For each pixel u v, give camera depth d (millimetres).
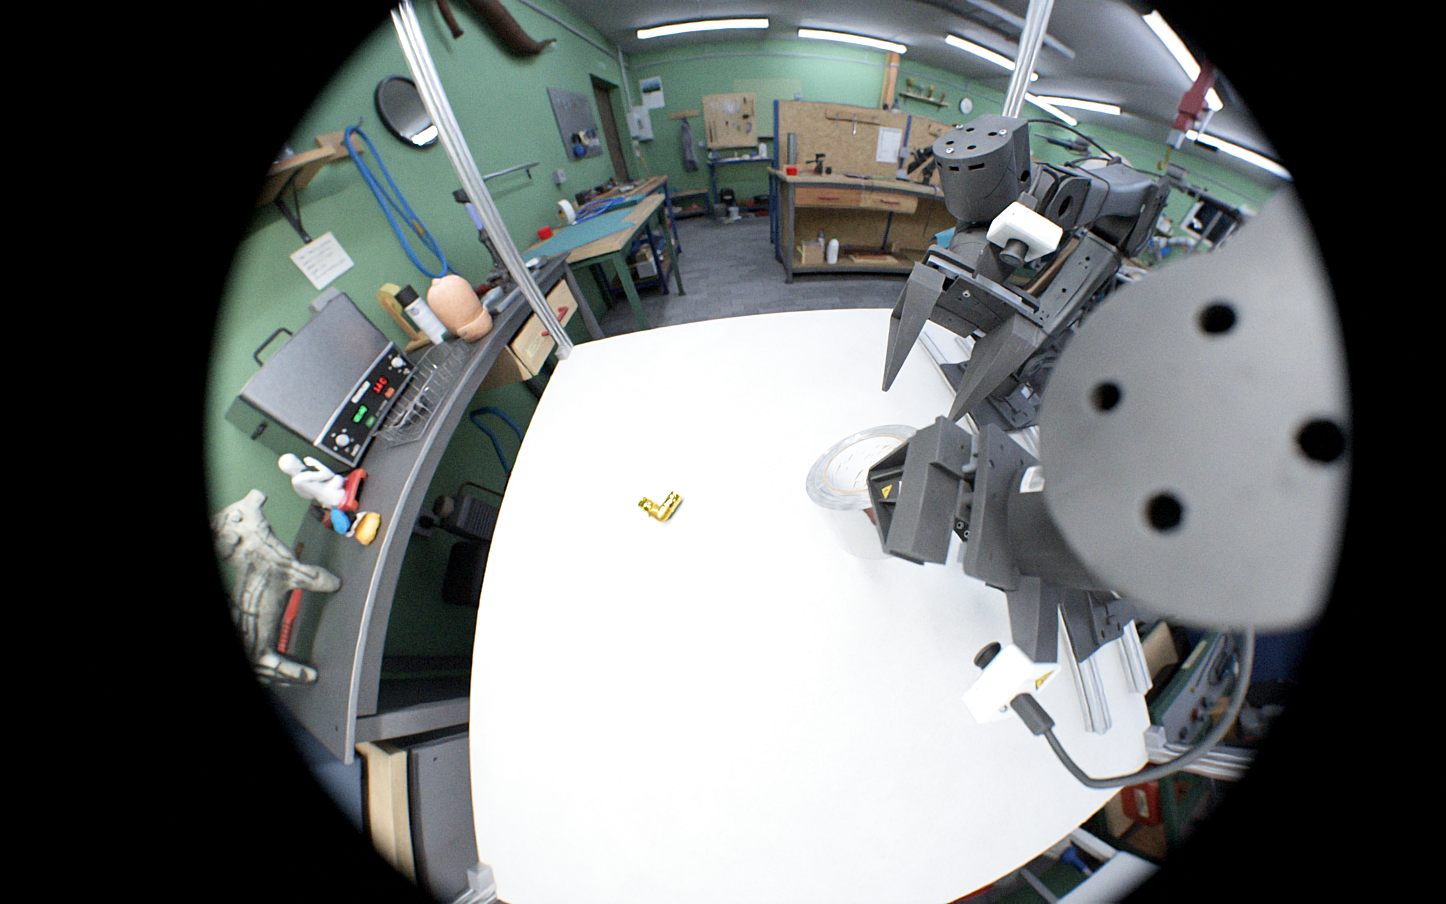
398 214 375
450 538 645
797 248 2173
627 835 149
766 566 363
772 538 385
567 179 1336
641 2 817
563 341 610
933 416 505
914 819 164
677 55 1873
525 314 605
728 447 471
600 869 111
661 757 218
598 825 150
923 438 132
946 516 116
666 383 560
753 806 187
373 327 290
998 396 466
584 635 297
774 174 1874
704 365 588
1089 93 1071
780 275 2362
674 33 1448
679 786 198
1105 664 225
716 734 240
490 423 921
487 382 621
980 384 189
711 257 2680
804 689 273
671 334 660
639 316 1204
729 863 139
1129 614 234
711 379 563
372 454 292
